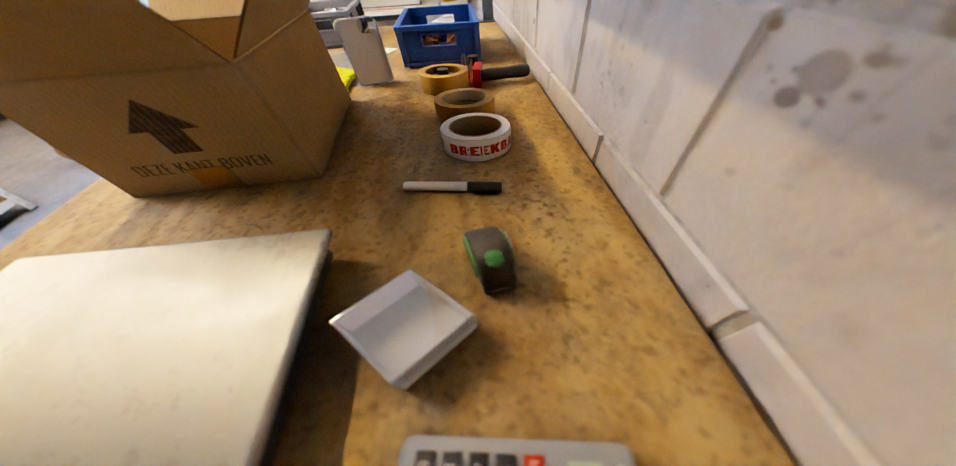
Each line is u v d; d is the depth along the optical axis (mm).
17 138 2549
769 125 200
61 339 248
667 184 322
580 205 407
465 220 396
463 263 345
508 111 628
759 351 234
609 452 202
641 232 382
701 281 287
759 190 214
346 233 389
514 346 274
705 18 238
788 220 197
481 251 280
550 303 304
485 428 230
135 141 390
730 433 221
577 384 249
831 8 164
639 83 339
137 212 440
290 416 242
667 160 311
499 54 918
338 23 658
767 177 207
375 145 550
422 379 257
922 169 135
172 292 277
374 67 751
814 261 185
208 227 409
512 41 1033
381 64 752
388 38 1126
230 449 188
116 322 257
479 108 555
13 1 225
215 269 294
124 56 299
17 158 2292
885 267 153
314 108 500
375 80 775
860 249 162
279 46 428
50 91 331
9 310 271
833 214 172
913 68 133
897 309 151
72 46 278
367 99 709
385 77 778
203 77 339
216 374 222
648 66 318
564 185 440
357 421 237
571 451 204
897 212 145
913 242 141
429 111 646
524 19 818
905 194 142
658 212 339
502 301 308
